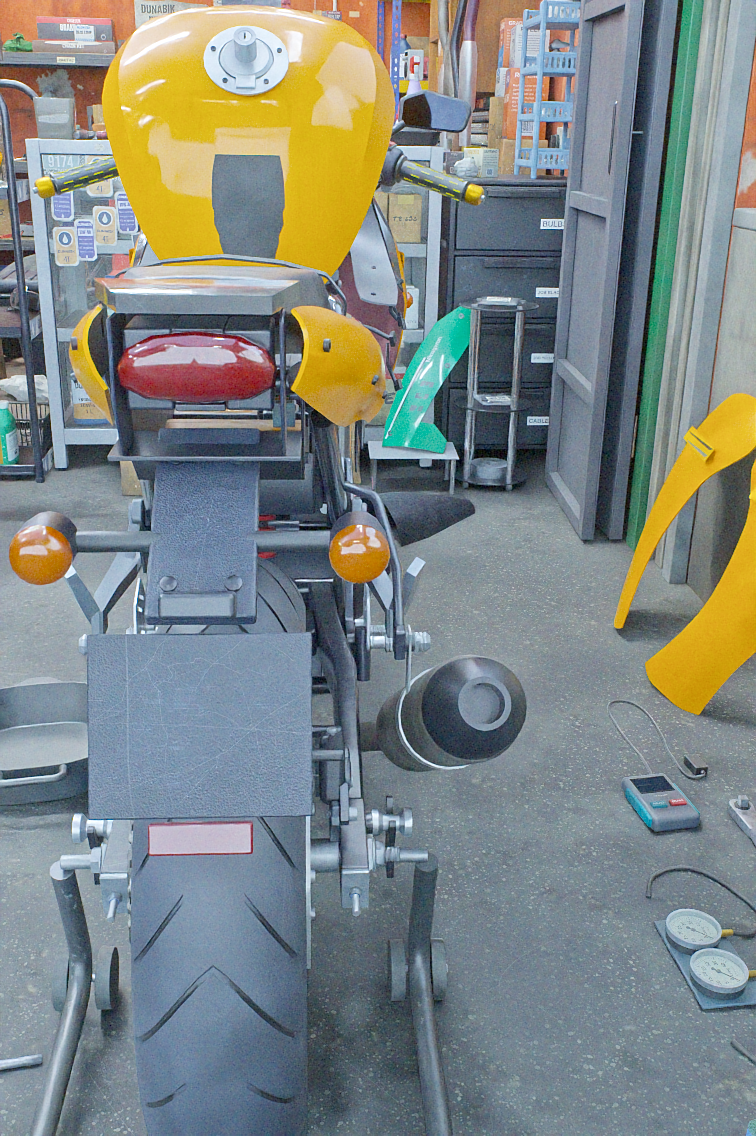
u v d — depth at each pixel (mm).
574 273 3260
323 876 1674
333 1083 1312
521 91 3634
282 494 1313
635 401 2905
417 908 1342
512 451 3441
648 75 2669
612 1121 1269
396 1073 1327
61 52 5787
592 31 3041
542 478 3620
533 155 3450
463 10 3980
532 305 3358
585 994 1455
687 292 2662
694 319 2591
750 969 1505
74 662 2322
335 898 1627
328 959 1507
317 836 1768
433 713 1079
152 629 1528
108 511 3230
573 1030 1396
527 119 3526
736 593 2086
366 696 2207
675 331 2720
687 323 2665
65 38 5868
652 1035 1391
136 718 744
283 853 878
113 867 1099
